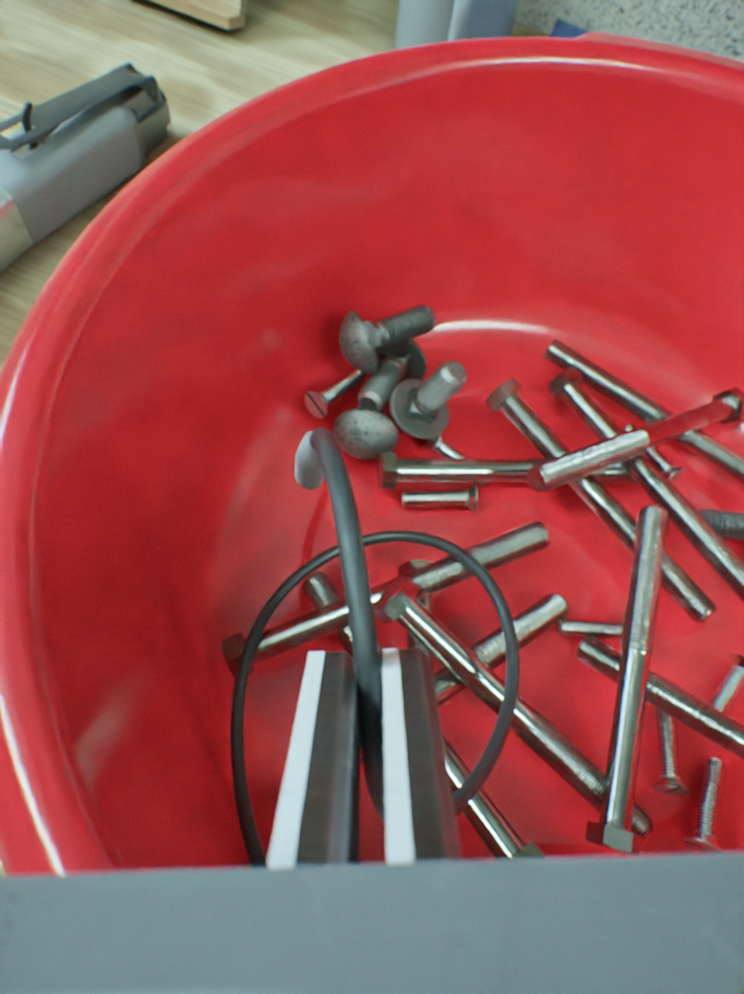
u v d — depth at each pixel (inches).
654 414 13.49
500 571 12.39
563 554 12.65
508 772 10.87
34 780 5.50
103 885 2.56
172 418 10.24
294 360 13.18
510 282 14.23
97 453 8.18
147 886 2.55
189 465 11.11
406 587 9.73
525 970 2.20
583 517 13.03
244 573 12.04
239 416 12.45
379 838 10.36
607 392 13.74
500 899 2.44
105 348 8.21
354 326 12.06
